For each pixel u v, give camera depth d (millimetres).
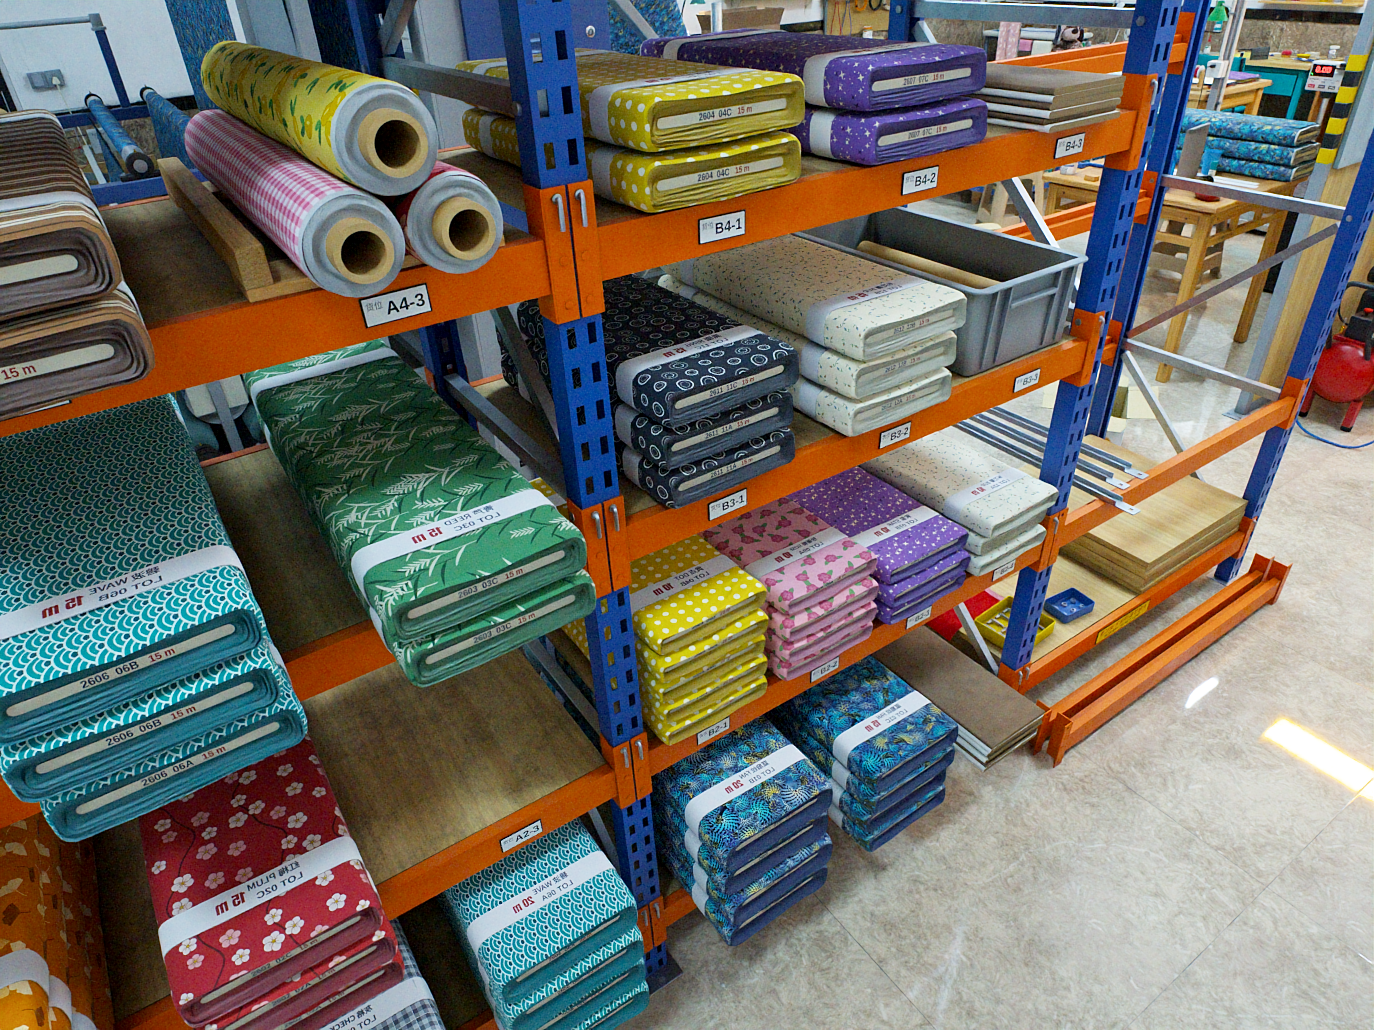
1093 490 2001
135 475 973
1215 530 2511
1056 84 1289
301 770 1189
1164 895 1865
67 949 1037
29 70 4971
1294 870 1896
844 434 1359
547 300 986
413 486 1056
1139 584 2388
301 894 1033
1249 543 2884
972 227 1723
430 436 1156
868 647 1679
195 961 968
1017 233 2262
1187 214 3551
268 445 1433
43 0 4871
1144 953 1762
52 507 928
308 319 838
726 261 1515
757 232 1092
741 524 1637
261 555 1171
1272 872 1895
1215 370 2542
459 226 826
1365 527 2927
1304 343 2299
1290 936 1774
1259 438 3451
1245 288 4818
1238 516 2568
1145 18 1357
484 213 766
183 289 858
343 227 711
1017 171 1314
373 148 692
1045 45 8123
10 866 1004
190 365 797
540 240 936
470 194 776
